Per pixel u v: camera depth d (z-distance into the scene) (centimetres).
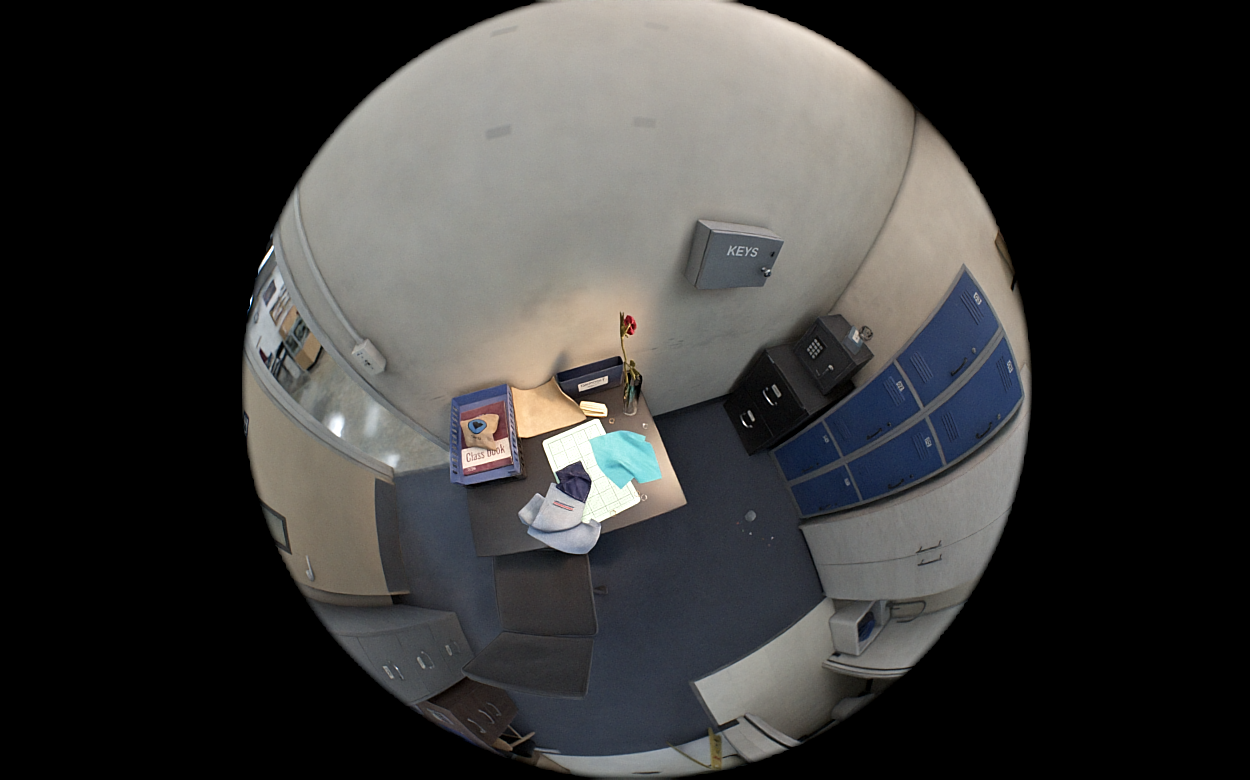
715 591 113.3
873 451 81.3
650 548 128.7
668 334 98.5
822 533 110.6
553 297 65.6
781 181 49.2
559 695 26.0
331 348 34.4
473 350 68.9
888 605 56.8
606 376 92.9
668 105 28.4
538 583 77.7
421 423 85.8
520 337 73.1
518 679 28.5
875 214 61.0
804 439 130.0
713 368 138.3
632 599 109.6
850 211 60.2
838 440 104.0
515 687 24.5
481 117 19.6
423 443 145.1
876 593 55.7
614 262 62.9
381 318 42.6
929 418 49.7
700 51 13.8
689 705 57.0
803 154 39.9
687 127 34.0
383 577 61.3
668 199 50.7
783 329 127.9
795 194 53.6
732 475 158.0
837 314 112.4
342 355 39.9
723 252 59.8
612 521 73.8
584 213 48.1
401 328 49.1
